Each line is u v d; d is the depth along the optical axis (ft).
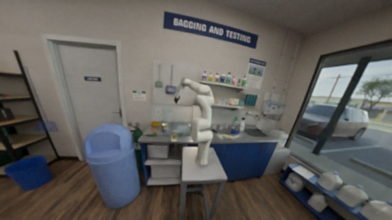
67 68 3.853
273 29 4.532
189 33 4.072
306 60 4.920
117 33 3.620
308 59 4.826
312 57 4.648
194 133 2.330
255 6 3.671
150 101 4.771
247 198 4.279
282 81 5.605
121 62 3.969
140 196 3.897
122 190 3.219
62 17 3.109
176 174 4.630
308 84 4.845
